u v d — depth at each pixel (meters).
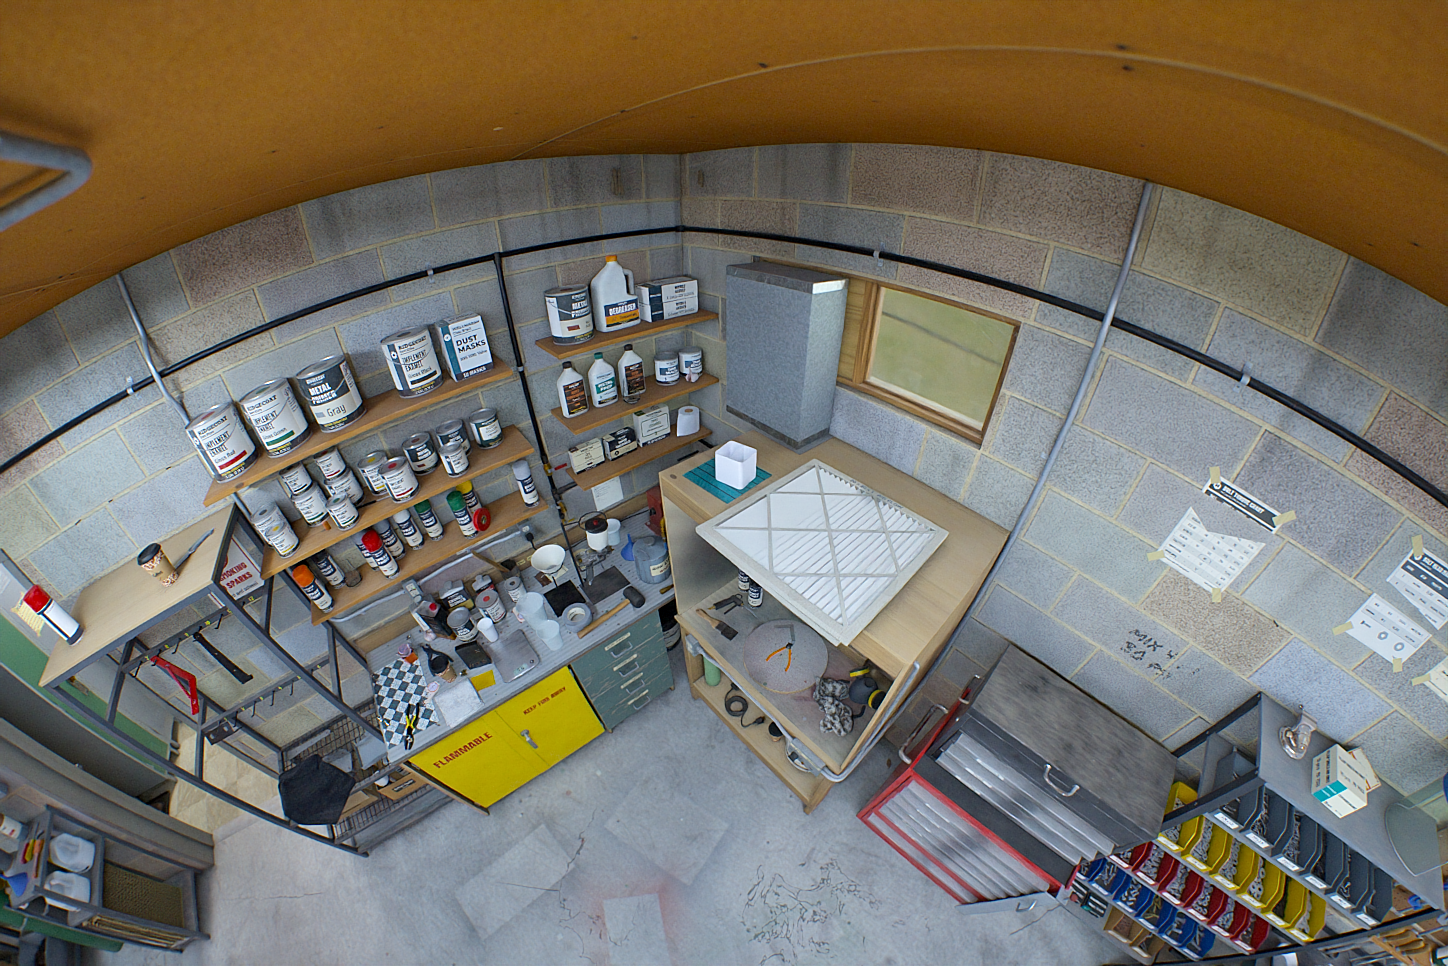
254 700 1.055
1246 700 0.731
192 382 0.743
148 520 0.737
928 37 0.267
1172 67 0.169
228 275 0.710
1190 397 0.694
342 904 1.235
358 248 0.960
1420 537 0.325
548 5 0.210
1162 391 0.741
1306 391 0.484
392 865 1.467
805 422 1.480
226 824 1.300
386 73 0.250
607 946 1.368
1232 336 0.575
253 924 0.970
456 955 1.211
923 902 1.515
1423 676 0.317
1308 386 0.477
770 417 1.562
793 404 1.446
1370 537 0.424
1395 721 0.371
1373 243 0.225
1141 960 0.892
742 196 1.403
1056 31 0.192
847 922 1.477
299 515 1.158
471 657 1.518
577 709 1.906
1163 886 0.794
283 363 0.941
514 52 0.291
